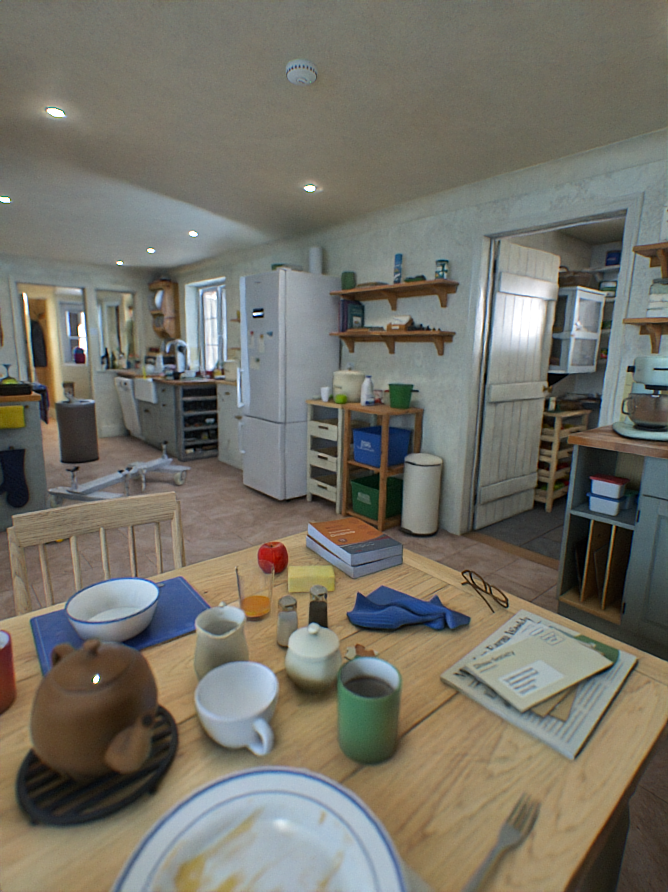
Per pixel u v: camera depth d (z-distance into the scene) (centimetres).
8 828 50.2
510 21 143.4
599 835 51.5
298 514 363.6
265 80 177.9
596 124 206.7
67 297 867.0
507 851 49.0
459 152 238.8
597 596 224.4
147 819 51.5
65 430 496.2
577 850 49.2
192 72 173.6
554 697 69.0
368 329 345.7
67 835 49.7
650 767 147.0
